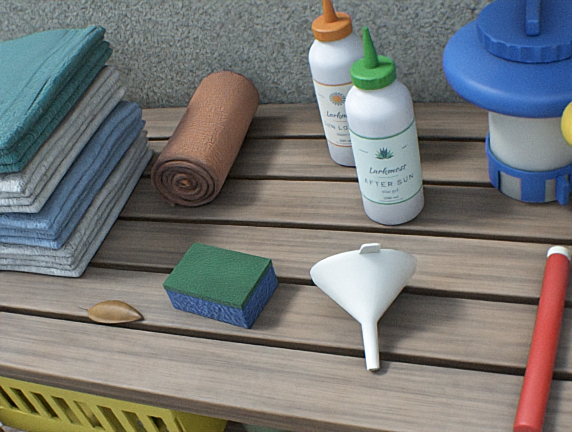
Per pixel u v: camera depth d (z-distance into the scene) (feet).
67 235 2.486
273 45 2.809
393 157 2.105
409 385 1.885
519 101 1.809
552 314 1.809
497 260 2.081
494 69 1.875
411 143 2.102
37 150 2.352
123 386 2.184
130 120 2.748
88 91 2.561
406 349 1.968
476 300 2.008
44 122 2.323
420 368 1.911
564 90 1.761
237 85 2.785
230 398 2.034
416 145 2.136
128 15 2.947
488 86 1.864
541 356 1.735
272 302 2.238
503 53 1.857
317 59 2.299
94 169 2.579
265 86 2.982
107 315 2.408
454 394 1.823
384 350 1.990
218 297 2.157
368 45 1.936
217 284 2.196
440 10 2.419
